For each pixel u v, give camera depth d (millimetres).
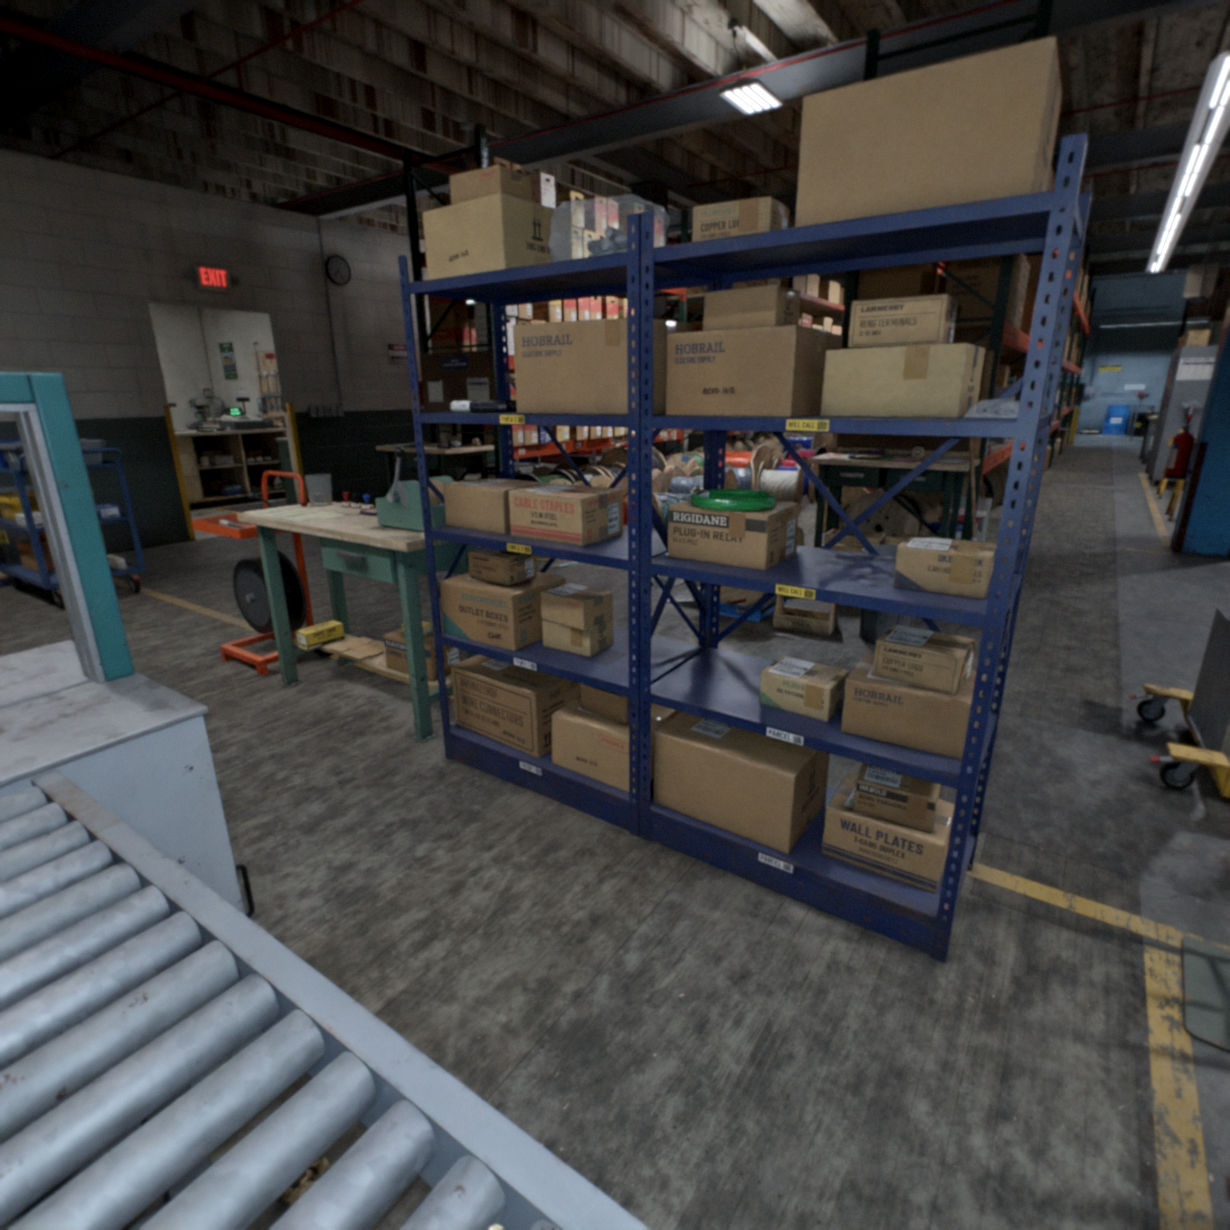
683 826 2101
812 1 5814
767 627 4167
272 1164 491
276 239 7017
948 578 1596
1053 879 2009
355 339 7925
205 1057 583
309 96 7825
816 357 1672
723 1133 1329
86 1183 473
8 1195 480
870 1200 1217
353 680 3451
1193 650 3747
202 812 1230
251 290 6898
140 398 6260
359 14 6309
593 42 6373
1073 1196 1221
